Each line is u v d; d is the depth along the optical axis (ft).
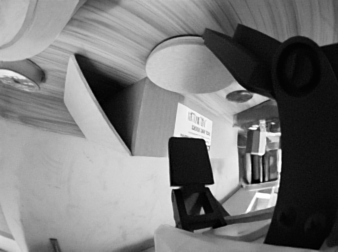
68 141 0.839
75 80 0.326
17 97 0.486
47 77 0.424
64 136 0.816
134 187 1.261
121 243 1.033
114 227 1.024
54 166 0.729
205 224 0.199
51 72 0.385
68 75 0.350
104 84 0.525
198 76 0.333
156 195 1.468
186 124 0.588
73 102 0.507
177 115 0.545
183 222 0.192
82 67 0.377
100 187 1.001
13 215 0.282
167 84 0.404
